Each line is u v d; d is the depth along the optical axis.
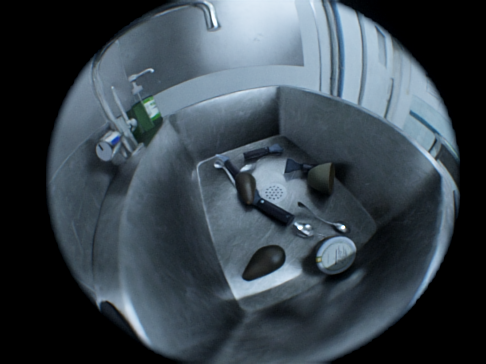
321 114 0.316
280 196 0.371
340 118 0.259
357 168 0.277
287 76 0.434
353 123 0.228
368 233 0.236
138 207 0.105
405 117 0.868
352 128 0.239
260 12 0.131
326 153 0.381
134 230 0.083
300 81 0.469
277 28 0.216
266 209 0.315
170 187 0.214
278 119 0.527
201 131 0.437
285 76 0.432
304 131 0.437
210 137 0.472
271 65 0.374
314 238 0.272
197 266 0.163
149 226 0.111
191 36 0.172
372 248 0.158
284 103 0.453
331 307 0.072
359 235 0.242
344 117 0.245
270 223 0.320
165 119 0.306
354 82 0.524
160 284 0.071
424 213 0.058
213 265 0.220
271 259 0.205
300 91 0.335
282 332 0.059
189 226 0.222
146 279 0.059
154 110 0.247
